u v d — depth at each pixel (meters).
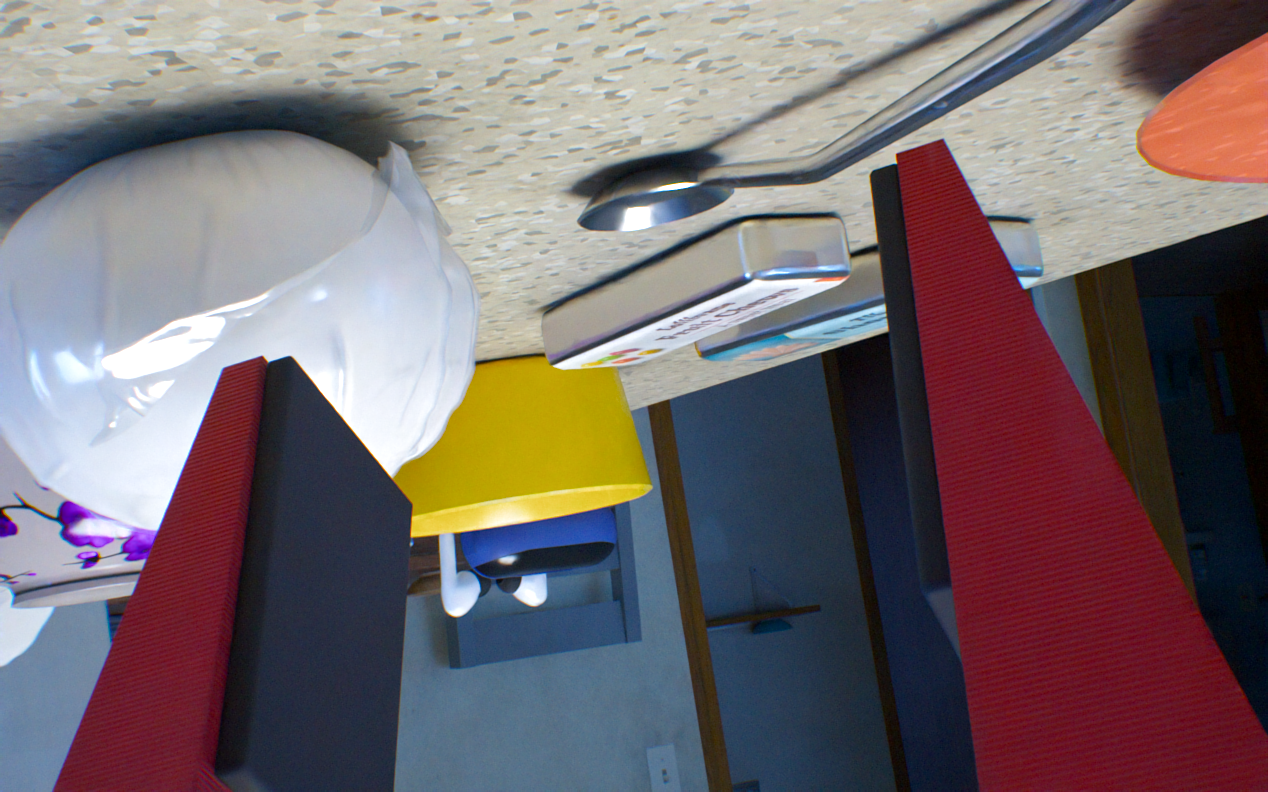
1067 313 5.071
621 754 4.045
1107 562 0.110
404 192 0.342
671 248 0.499
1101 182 0.506
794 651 6.198
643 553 4.176
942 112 0.356
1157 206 0.550
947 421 0.120
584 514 0.750
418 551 3.361
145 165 0.333
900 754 6.373
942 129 0.425
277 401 0.145
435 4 0.299
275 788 0.130
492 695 3.885
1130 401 4.970
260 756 0.129
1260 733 0.101
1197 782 0.100
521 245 0.468
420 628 3.815
